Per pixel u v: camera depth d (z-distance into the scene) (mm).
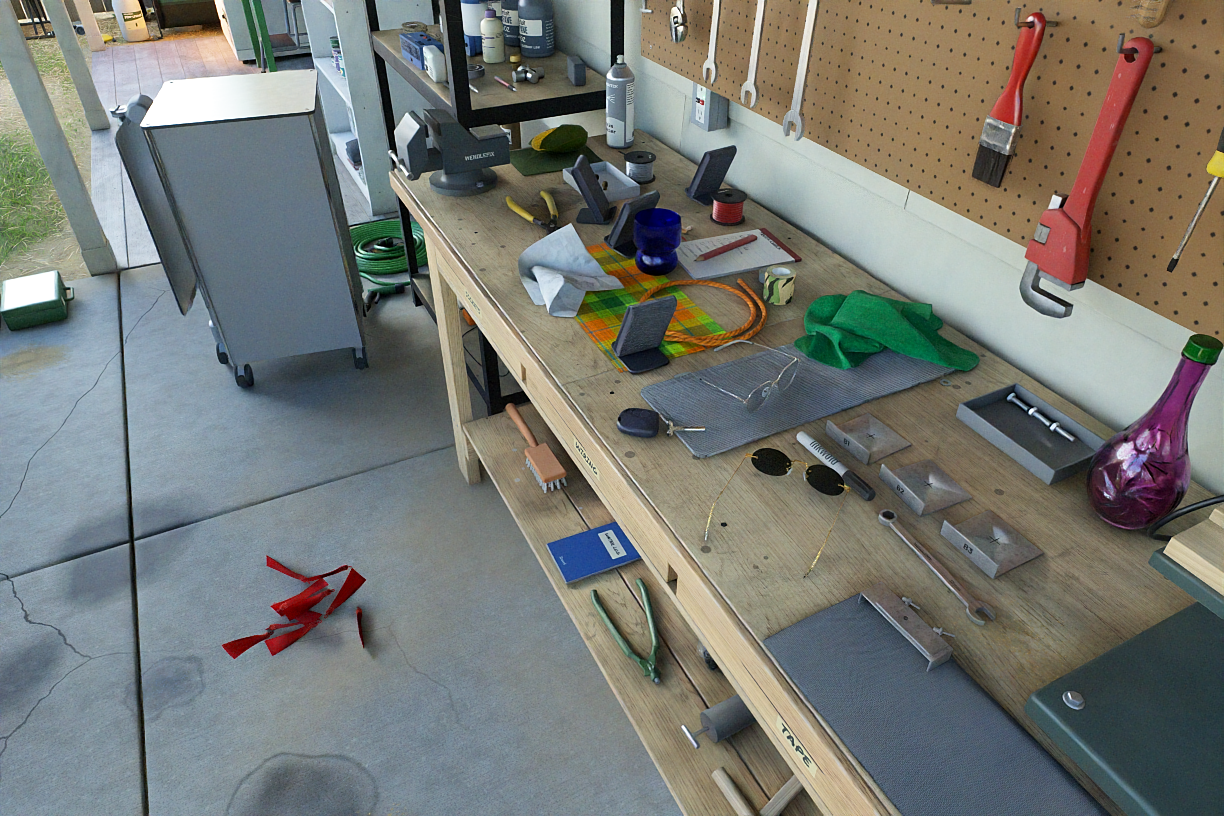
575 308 1387
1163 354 1086
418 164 1712
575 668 1882
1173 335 1057
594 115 2429
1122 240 1026
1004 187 1158
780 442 1114
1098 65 993
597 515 1952
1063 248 1033
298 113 2287
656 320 1209
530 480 2050
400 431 2568
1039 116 1081
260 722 1775
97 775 1681
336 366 2853
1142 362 1113
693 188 1743
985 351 1291
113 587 2072
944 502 1017
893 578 924
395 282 3331
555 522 1934
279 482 2382
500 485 2035
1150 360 1103
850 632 857
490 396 2487
